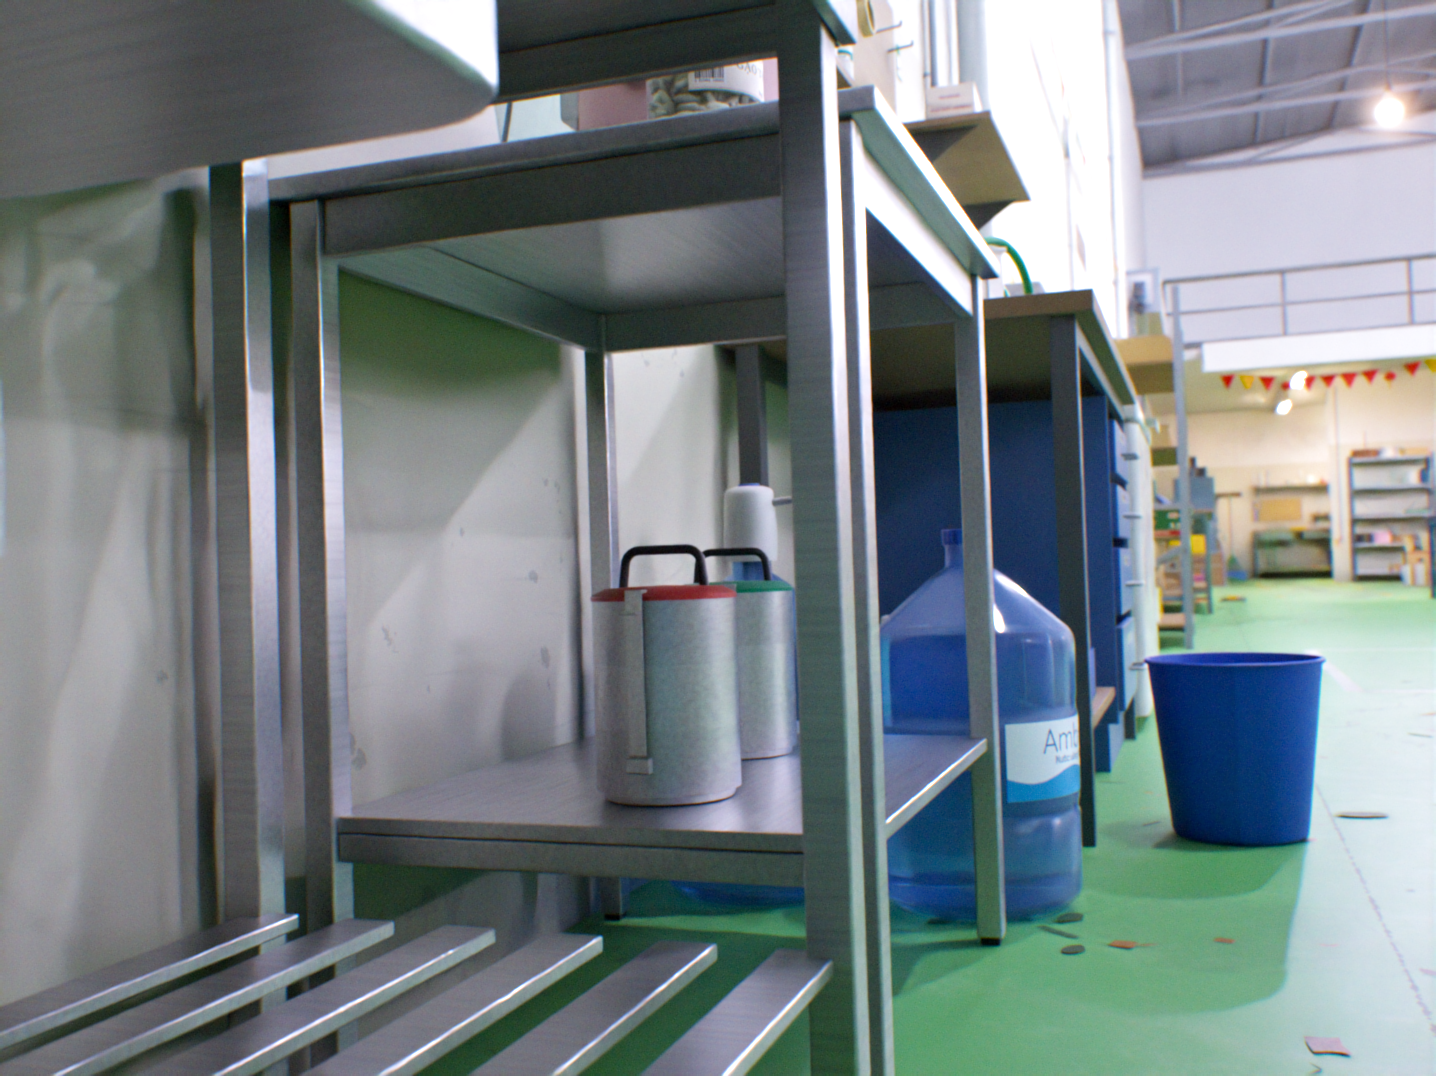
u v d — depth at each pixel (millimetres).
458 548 1484
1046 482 2855
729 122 1038
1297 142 22947
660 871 1069
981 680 1570
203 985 886
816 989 863
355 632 1299
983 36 4693
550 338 1631
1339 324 23058
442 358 1468
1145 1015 1308
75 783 972
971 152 3873
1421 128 22662
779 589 1464
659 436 2050
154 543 1054
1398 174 22774
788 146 920
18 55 517
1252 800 2036
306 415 1181
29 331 949
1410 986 1370
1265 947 1522
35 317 955
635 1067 1213
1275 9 17438
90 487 996
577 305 1687
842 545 908
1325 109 22046
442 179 1139
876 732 1010
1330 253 23120
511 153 1103
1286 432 23324
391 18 498
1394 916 1634
